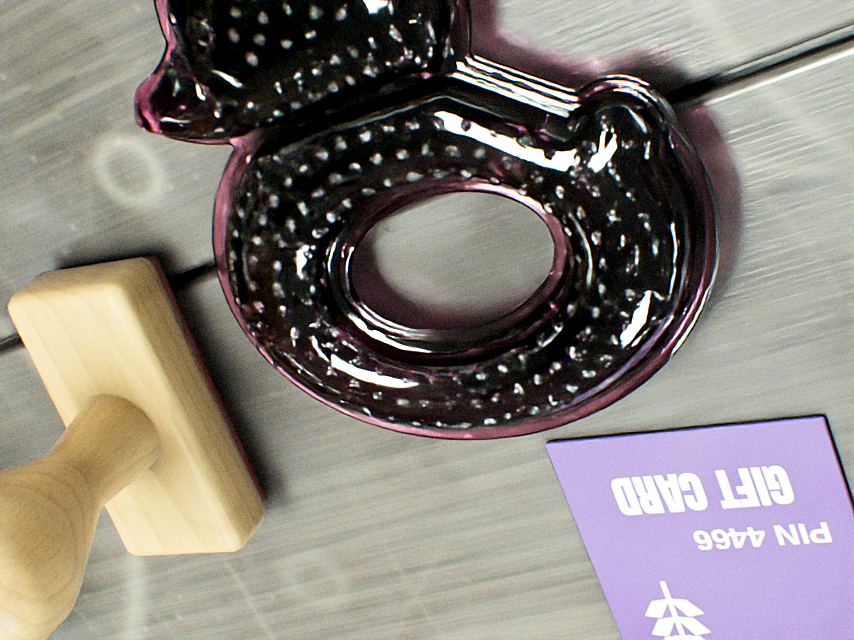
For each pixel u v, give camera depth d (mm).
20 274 382
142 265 357
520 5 303
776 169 299
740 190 304
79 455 351
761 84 293
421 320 346
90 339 358
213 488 368
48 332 362
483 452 356
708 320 320
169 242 361
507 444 353
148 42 338
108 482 353
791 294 310
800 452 324
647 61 299
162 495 373
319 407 367
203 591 410
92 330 357
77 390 367
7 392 403
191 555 406
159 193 355
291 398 369
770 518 334
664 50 296
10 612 322
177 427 362
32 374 397
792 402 321
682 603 353
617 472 343
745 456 330
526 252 328
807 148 295
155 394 359
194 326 370
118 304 351
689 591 351
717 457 332
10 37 351
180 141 347
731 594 347
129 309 352
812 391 318
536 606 371
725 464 332
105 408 361
